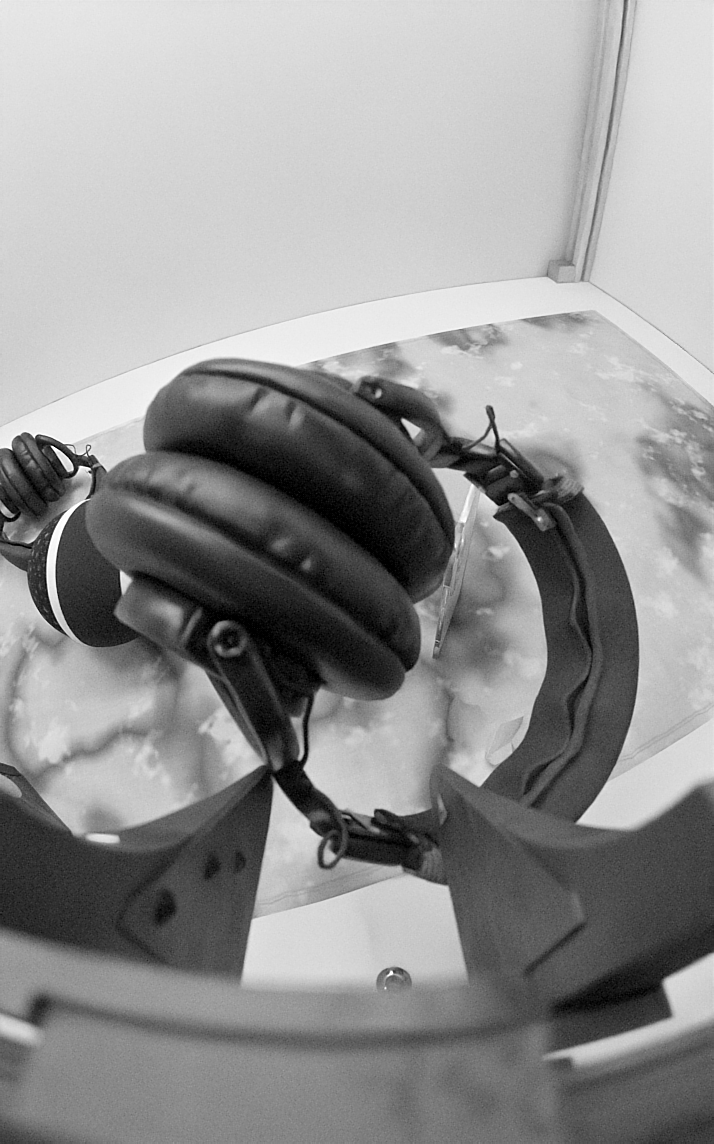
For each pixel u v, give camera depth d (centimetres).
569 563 17.5
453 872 10.5
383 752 33.8
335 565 9.7
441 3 33.1
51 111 32.5
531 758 16.7
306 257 62.0
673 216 50.1
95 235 48.1
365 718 35.2
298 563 9.4
